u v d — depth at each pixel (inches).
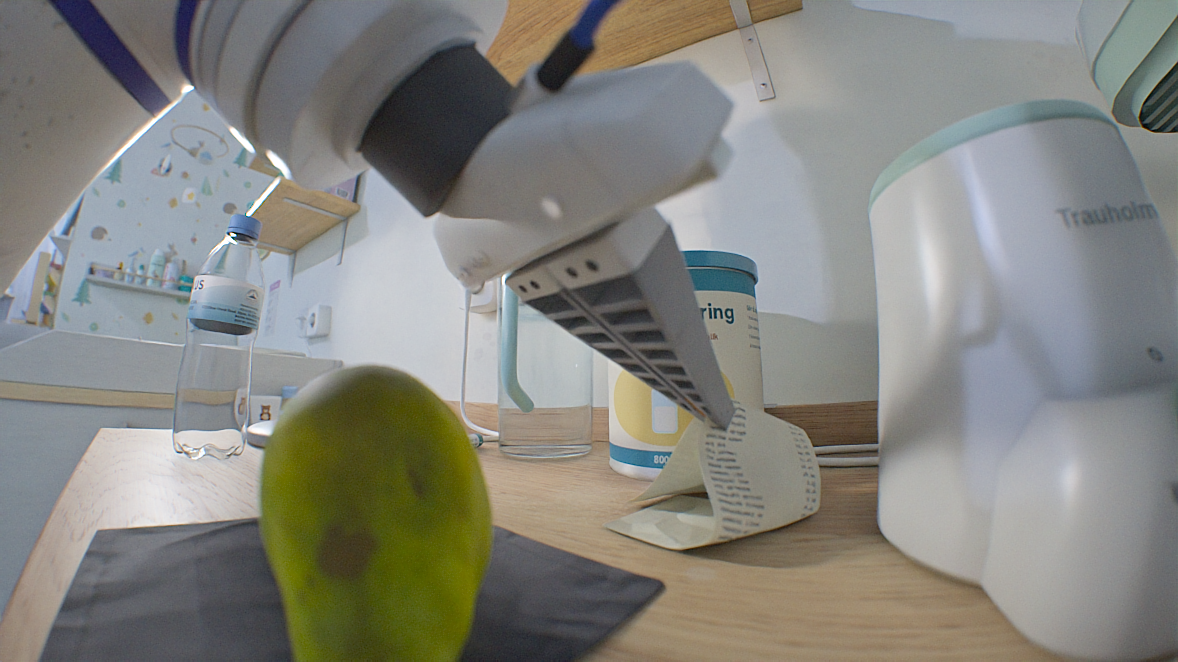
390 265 30.42
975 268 3.44
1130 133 7.06
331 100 3.20
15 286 73.86
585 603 3.95
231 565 3.68
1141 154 6.82
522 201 3.71
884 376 5.08
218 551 3.92
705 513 6.86
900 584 3.40
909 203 4.42
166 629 2.14
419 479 2.76
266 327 49.38
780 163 15.29
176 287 48.68
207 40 2.46
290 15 2.48
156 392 19.25
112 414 16.61
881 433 5.09
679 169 2.52
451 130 3.79
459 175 4.06
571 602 3.98
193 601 2.71
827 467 9.48
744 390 10.06
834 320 13.34
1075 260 2.51
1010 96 10.05
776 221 15.09
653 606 3.90
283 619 2.92
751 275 11.45
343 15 2.60
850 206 13.51
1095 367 2.23
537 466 12.04
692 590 4.20
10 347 11.20
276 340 45.70
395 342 28.21
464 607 2.44
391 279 29.96
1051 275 2.69
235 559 3.85
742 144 16.33
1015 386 2.88
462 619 2.36
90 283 36.95
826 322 13.49
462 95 3.77
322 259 39.61
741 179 16.16
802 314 14.04
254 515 5.62
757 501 5.63
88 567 2.44
